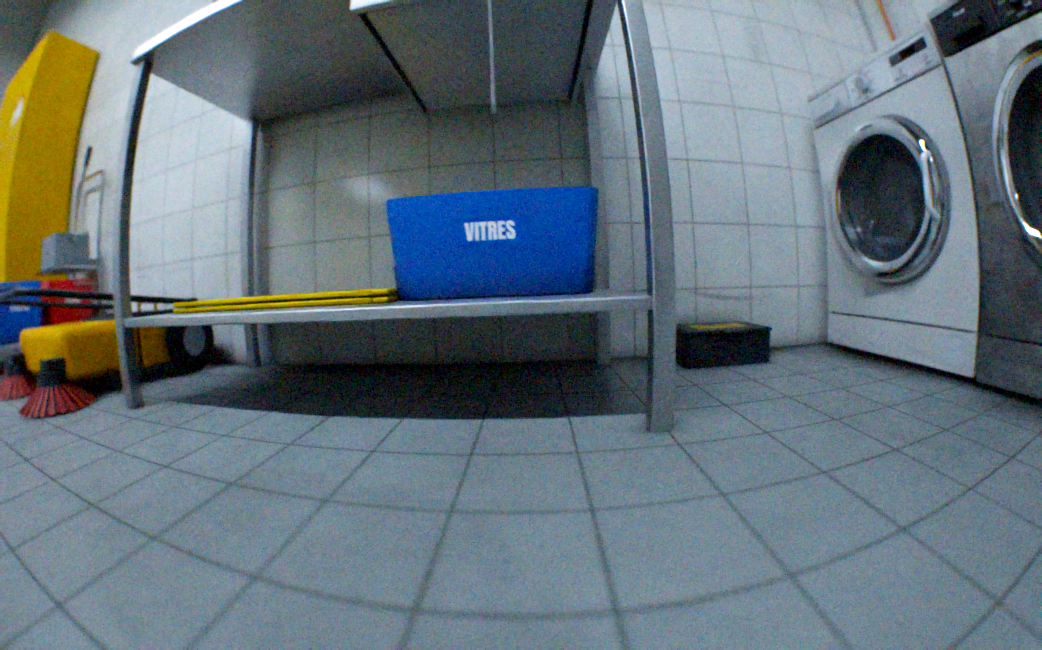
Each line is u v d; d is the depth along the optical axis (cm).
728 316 113.0
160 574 21.3
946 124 45.2
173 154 120.7
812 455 41.0
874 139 70.2
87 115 123.5
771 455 43.7
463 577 28.3
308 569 27.6
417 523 36.6
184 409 68.6
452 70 82.8
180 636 15.7
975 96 32.8
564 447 55.1
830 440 43.7
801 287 110.6
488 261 74.0
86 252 116.0
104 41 119.9
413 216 73.4
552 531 34.8
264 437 57.8
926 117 51.1
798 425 51.3
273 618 20.8
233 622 19.2
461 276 74.7
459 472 48.5
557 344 116.9
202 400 76.4
